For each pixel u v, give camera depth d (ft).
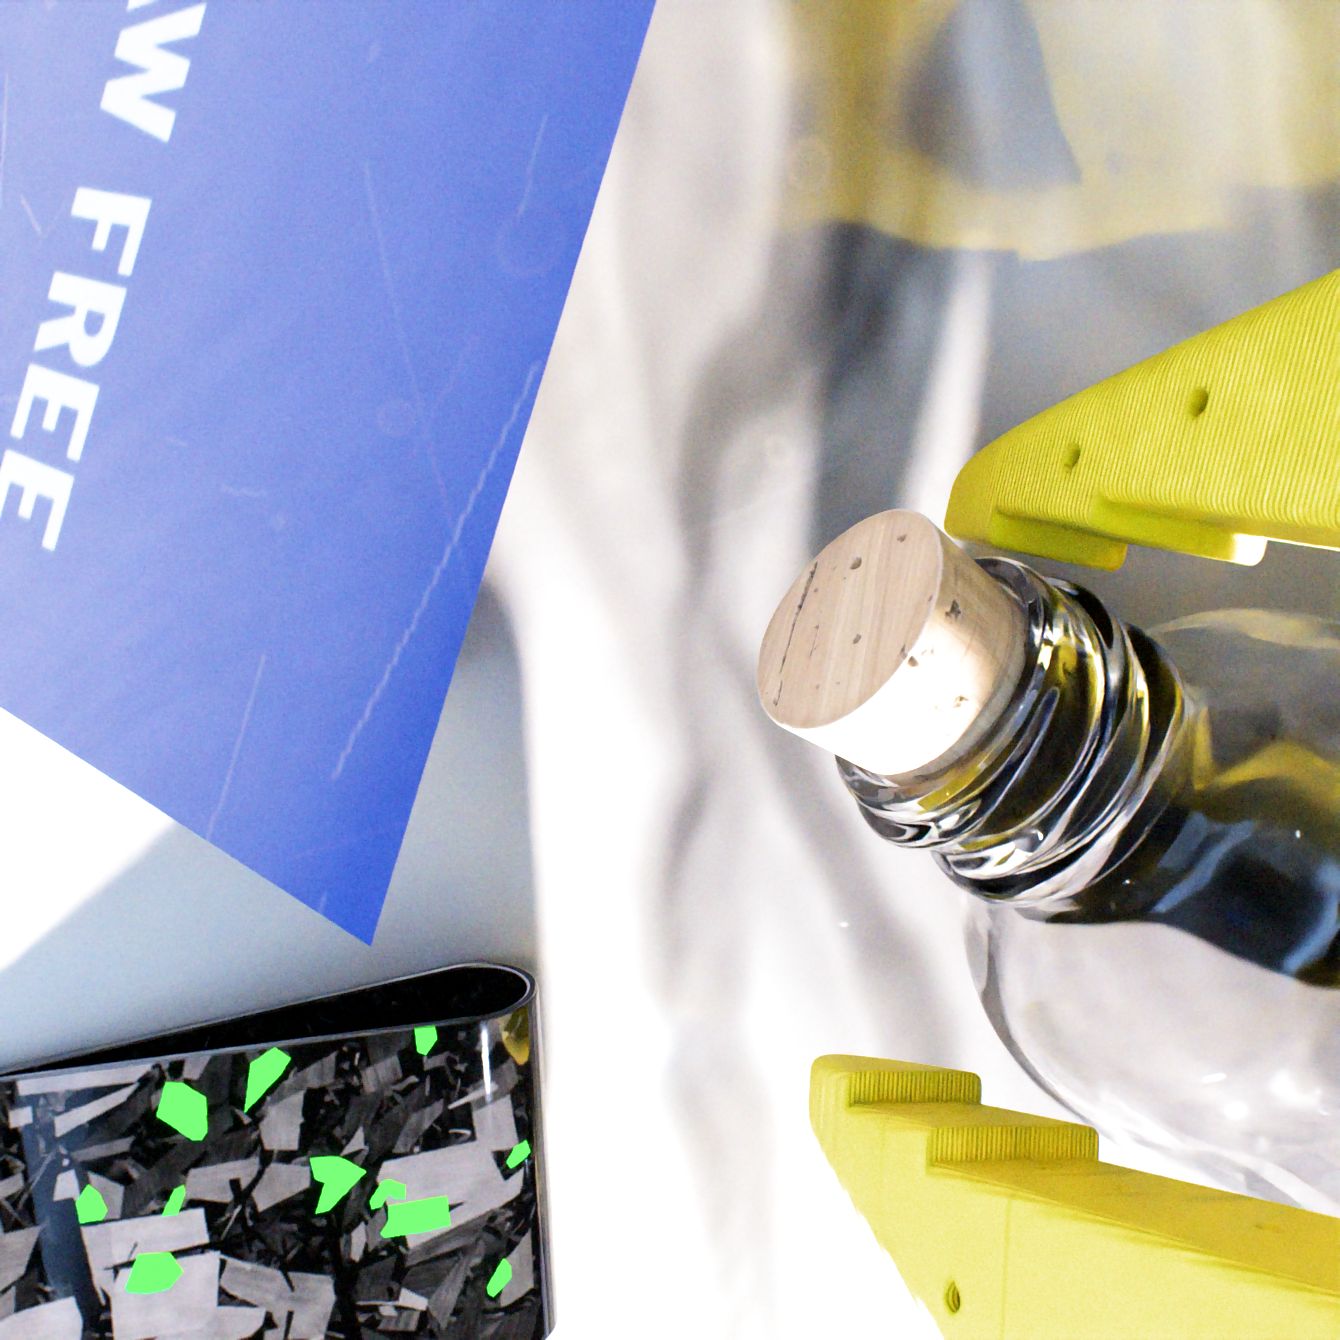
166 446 0.171
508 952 0.373
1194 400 0.281
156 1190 0.333
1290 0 0.412
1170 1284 0.256
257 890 0.343
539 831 0.370
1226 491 0.269
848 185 0.368
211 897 0.339
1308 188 0.428
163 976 0.338
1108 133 0.396
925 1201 0.317
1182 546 0.312
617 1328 0.410
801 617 0.328
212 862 0.338
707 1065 0.404
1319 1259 0.251
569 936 0.379
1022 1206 0.291
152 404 0.174
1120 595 0.430
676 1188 0.408
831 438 0.381
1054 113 0.388
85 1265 0.334
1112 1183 0.309
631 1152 0.400
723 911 0.396
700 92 0.348
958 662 0.300
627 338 0.353
